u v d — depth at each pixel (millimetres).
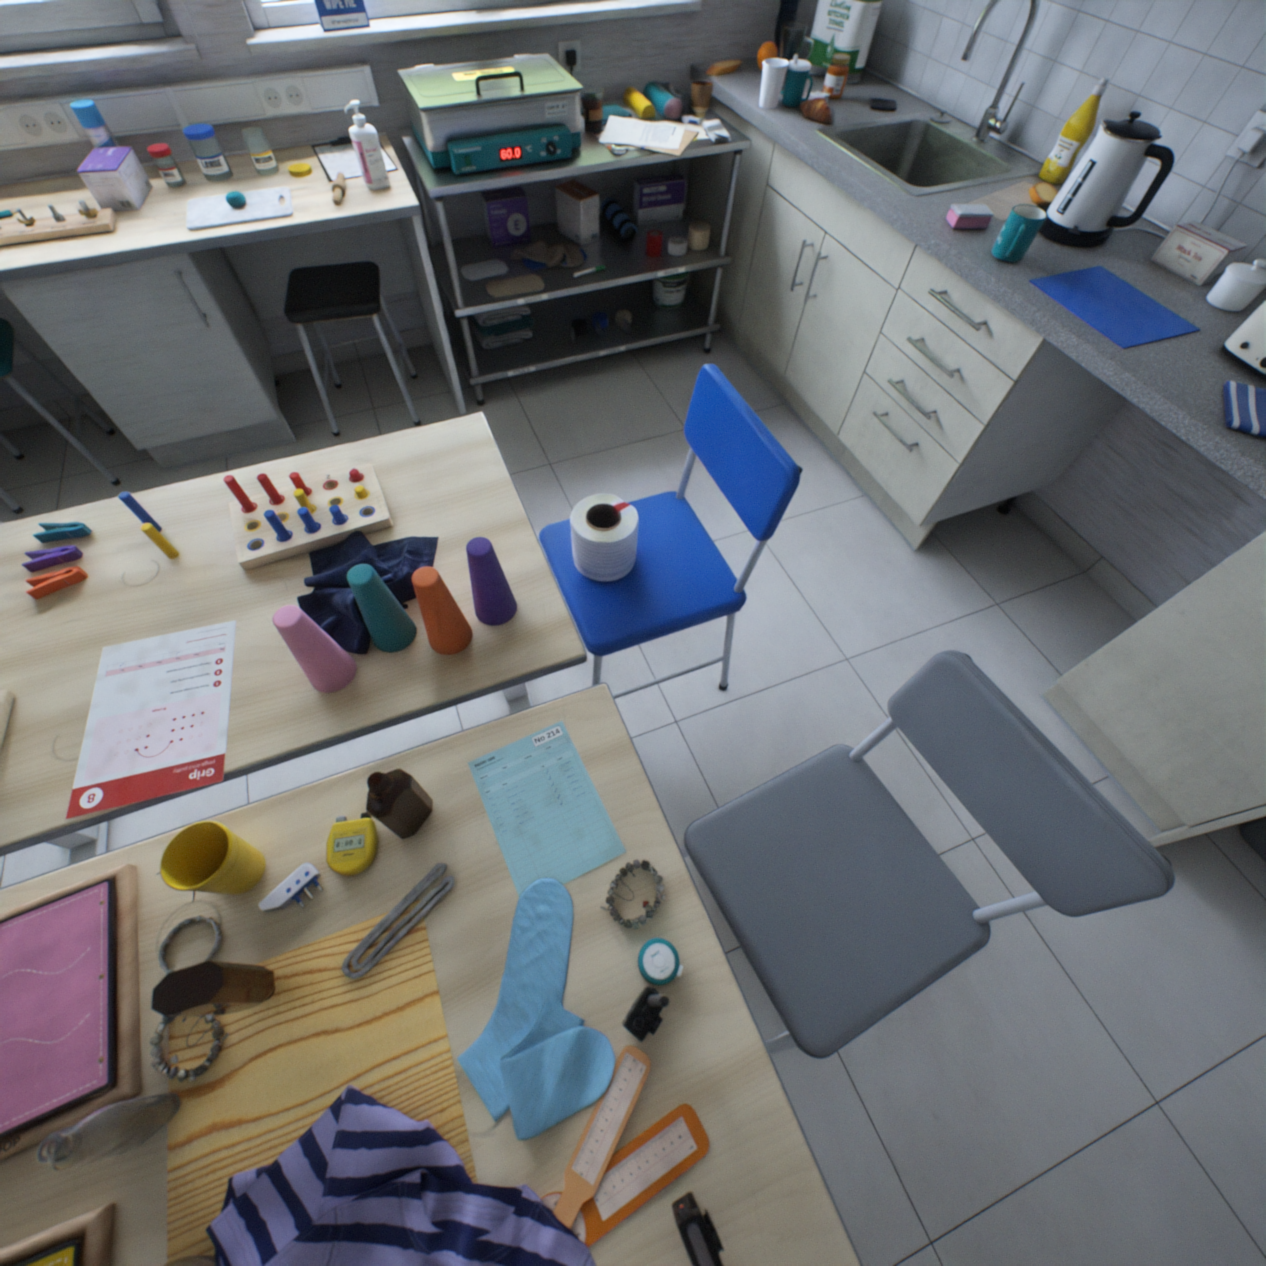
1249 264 1327
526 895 737
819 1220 582
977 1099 1268
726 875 1076
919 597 1986
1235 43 1348
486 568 919
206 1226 576
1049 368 1502
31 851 1526
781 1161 606
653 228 2497
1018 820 873
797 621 1930
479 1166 602
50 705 940
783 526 2155
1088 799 774
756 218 2241
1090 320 1321
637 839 778
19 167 1848
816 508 2205
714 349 2748
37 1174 596
